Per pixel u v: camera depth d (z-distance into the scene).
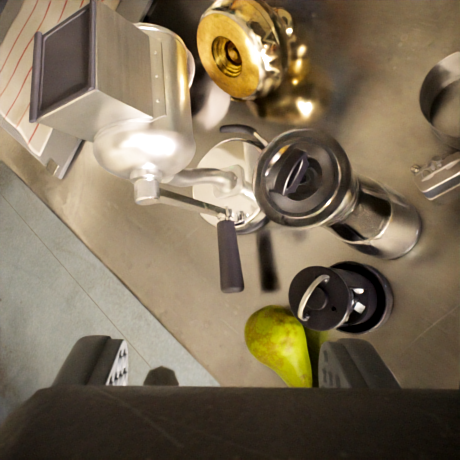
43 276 2.135
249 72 0.455
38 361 2.000
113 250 0.608
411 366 0.369
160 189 0.368
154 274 0.555
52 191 0.725
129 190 0.620
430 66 0.423
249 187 0.474
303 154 0.226
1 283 2.323
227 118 0.551
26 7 0.928
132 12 0.710
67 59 0.324
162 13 0.678
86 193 0.674
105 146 0.343
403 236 0.345
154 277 0.554
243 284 0.432
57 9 0.852
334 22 0.497
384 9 0.466
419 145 0.410
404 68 0.437
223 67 0.492
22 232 2.331
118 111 0.326
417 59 0.432
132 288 0.570
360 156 0.440
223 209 0.452
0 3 1.034
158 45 0.370
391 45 0.451
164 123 0.344
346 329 0.393
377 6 0.471
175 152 0.352
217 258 0.507
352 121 0.455
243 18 0.426
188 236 0.539
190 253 0.531
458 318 0.358
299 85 0.502
